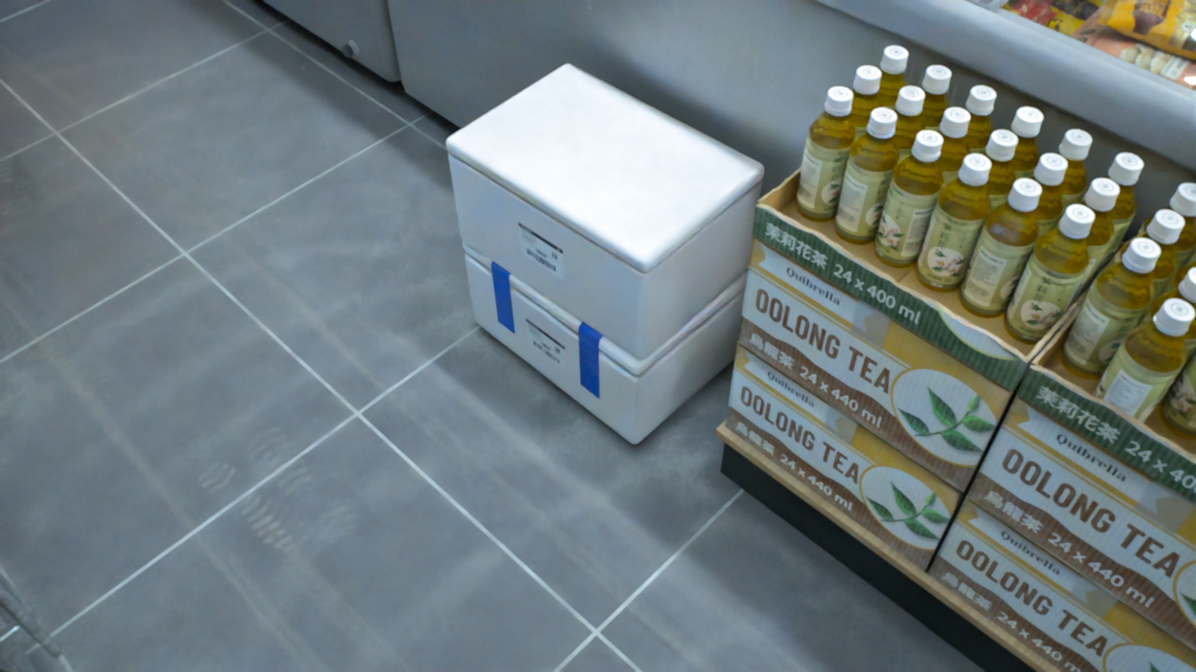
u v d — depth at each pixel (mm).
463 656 1545
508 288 1794
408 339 1972
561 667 1534
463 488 1746
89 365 1935
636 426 1752
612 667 1532
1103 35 1495
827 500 1571
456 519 1705
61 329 1998
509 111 1698
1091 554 1216
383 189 2268
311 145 2375
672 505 1720
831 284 1280
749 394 1562
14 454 1798
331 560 1655
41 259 2131
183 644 1559
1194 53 1428
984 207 1158
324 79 2552
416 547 1670
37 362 1941
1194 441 1104
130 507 1724
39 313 2027
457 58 2141
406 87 2375
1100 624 1273
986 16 1223
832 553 1645
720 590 1614
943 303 1243
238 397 1881
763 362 1488
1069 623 1315
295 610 1597
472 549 1667
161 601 1608
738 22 1514
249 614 1593
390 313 2018
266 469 1774
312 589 1621
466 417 1846
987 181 1185
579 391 1825
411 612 1594
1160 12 1441
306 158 2344
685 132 1656
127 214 2223
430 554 1662
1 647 1119
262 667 1535
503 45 1991
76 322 2010
